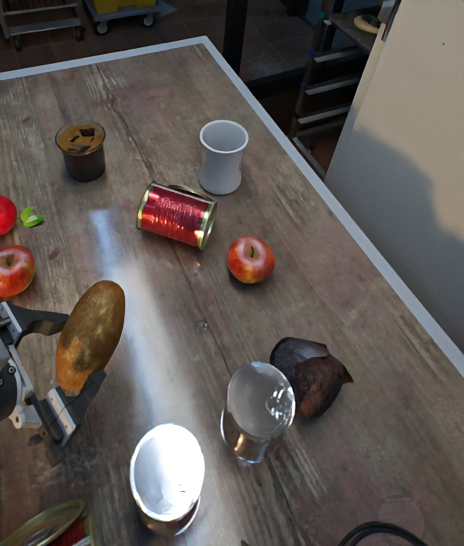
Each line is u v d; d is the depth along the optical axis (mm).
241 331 678
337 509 540
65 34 2725
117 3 2652
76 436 579
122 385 621
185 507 448
